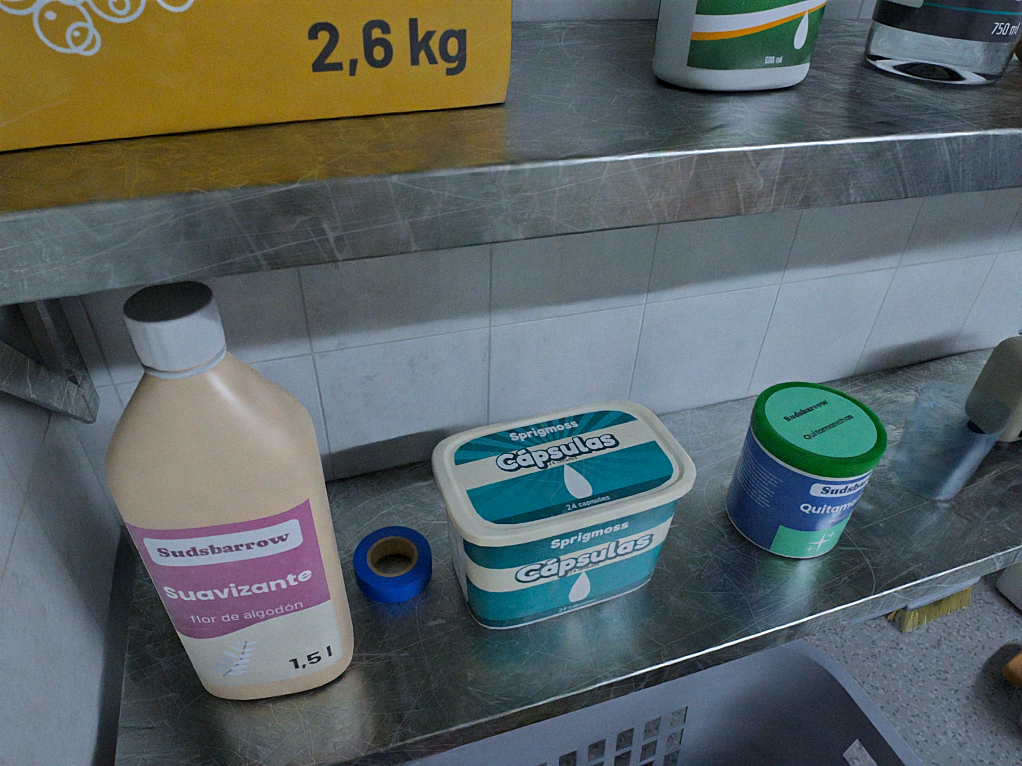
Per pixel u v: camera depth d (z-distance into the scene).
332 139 0.244
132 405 0.330
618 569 0.513
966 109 0.312
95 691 0.471
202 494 0.340
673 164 0.249
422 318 0.565
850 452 0.516
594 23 0.449
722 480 0.648
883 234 0.674
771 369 0.742
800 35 0.307
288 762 0.432
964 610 1.073
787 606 0.537
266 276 0.501
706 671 0.723
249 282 0.500
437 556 0.568
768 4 0.289
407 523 0.595
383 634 0.509
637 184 0.249
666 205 0.258
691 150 0.248
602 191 0.246
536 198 0.240
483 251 0.545
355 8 0.242
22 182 0.207
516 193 0.236
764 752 0.780
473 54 0.267
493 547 0.449
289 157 0.228
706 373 0.713
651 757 0.768
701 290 0.642
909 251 0.700
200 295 0.316
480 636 0.510
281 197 0.212
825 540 0.563
